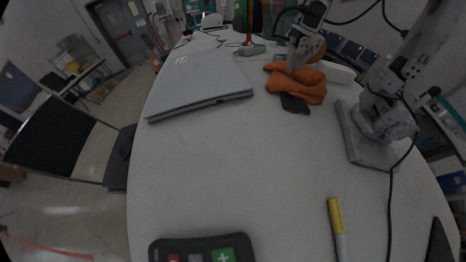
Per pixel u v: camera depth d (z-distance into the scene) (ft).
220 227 0.276
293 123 0.525
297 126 0.515
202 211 0.301
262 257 0.222
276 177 0.378
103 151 2.508
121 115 3.597
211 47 1.259
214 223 0.282
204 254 0.192
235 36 1.732
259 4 1.457
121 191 0.969
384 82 0.289
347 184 0.346
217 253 0.194
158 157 0.397
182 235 0.246
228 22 3.669
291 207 0.315
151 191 0.314
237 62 0.933
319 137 0.482
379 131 0.358
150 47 3.282
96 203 1.493
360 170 0.376
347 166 0.392
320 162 0.409
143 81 5.305
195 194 0.331
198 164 0.396
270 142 0.462
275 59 0.924
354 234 0.226
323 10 0.256
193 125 0.500
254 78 0.752
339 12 4.553
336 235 0.225
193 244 0.207
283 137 0.477
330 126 0.525
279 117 0.544
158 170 0.365
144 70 6.422
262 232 0.271
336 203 0.276
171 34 7.047
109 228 1.261
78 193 1.399
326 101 0.651
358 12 3.458
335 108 0.617
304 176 0.378
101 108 3.955
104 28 3.582
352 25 4.326
